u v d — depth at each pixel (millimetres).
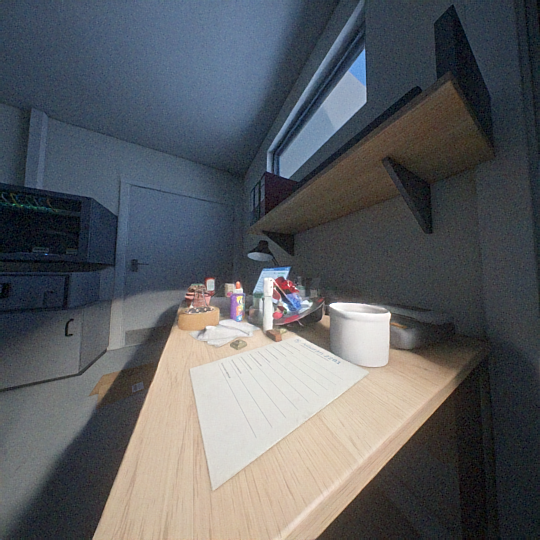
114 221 1386
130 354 1300
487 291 327
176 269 1644
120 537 81
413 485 432
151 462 113
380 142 286
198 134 1418
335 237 697
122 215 1448
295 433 134
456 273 374
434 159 328
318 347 285
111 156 1439
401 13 495
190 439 129
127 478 104
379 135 272
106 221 1255
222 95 1105
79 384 951
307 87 918
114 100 1140
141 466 111
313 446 124
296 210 599
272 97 1116
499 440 309
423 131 264
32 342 917
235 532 83
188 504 93
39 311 950
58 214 1048
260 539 81
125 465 111
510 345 301
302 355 257
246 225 1885
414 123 250
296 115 1081
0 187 896
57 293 991
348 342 239
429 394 178
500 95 320
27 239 1180
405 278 463
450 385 202
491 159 327
